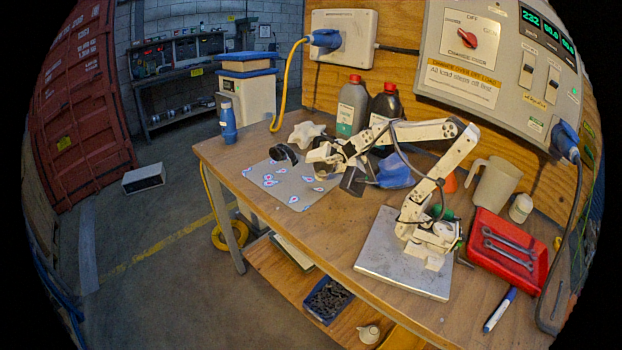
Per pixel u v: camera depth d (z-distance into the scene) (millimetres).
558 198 386
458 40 387
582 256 867
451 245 320
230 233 983
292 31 4125
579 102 182
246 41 3176
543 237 388
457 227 325
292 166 624
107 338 593
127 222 1388
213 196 830
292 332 936
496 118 402
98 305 749
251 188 539
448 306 293
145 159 2184
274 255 1113
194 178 1940
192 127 2944
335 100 903
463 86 433
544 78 260
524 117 344
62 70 792
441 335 250
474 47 356
